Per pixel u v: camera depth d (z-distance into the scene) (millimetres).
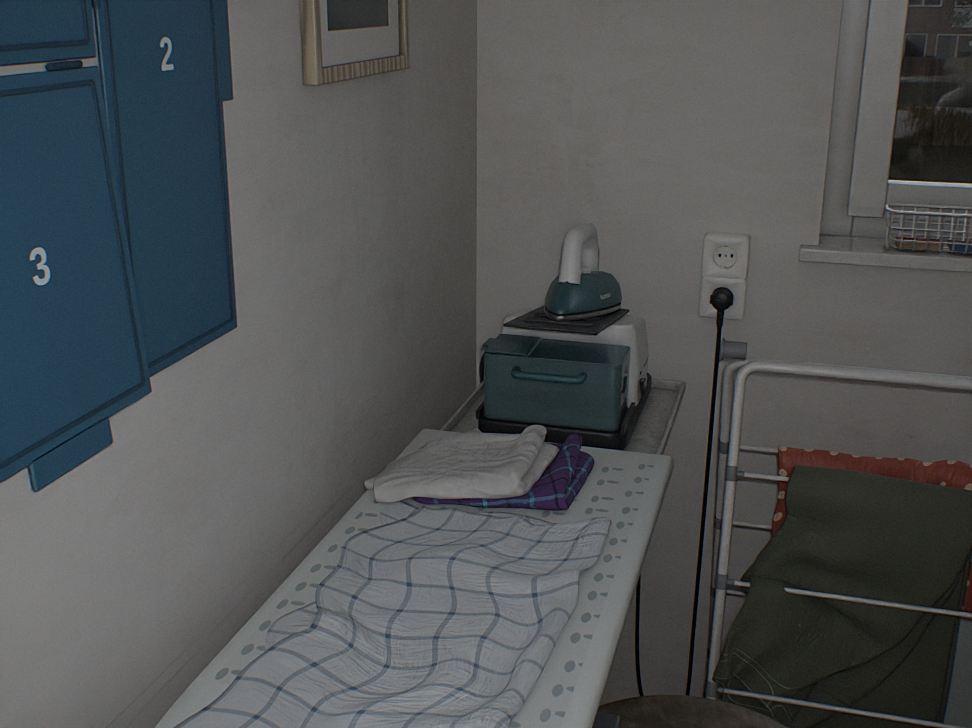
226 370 1192
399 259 1678
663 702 1274
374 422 1638
